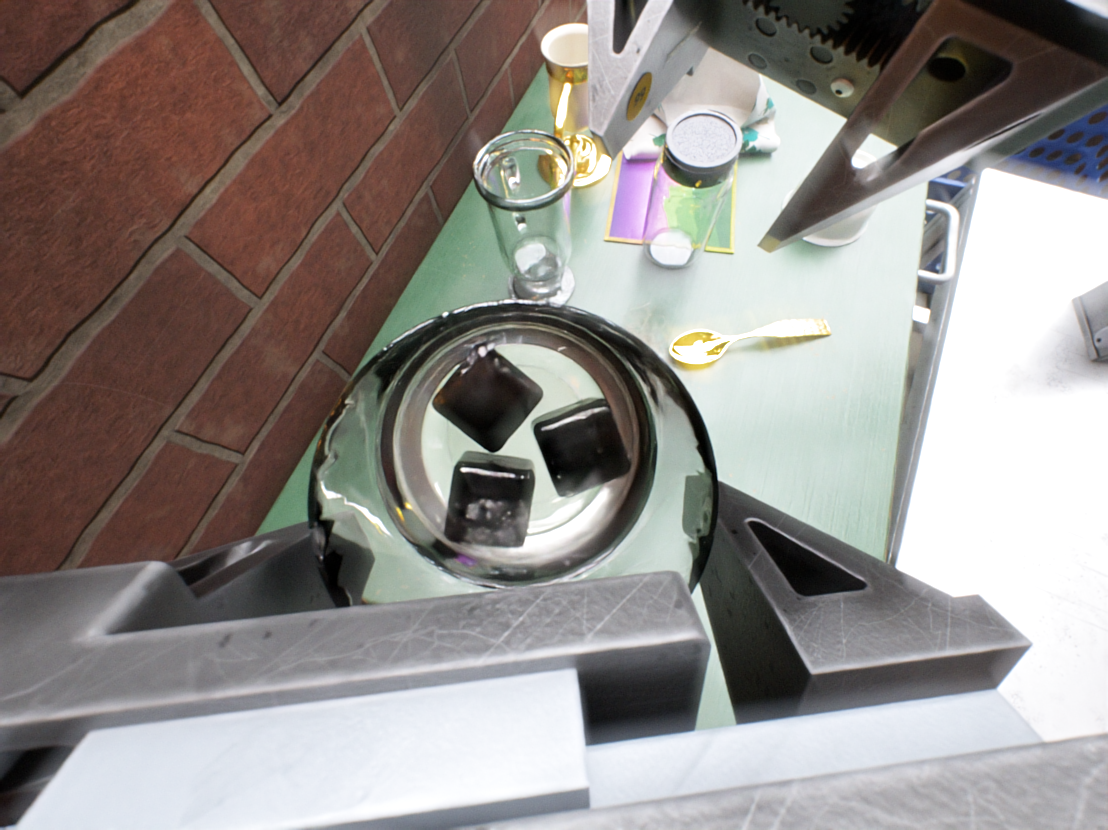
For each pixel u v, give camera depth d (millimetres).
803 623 62
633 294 426
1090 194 970
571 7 665
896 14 100
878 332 399
